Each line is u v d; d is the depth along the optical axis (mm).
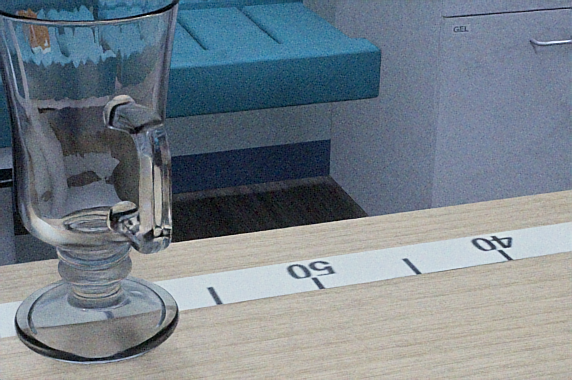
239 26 2287
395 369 486
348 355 495
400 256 580
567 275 566
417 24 2432
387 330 515
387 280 558
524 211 634
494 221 621
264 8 2415
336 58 2089
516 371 486
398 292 547
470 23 2335
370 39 2677
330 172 3028
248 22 2315
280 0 2459
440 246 592
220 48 2150
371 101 2714
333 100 2122
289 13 2383
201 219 2774
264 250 584
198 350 497
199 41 2219
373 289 549
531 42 2394
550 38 2412
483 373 485
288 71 2066
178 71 1999
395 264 572
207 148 2894
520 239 601
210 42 2185
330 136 2998
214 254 579
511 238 602
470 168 2472
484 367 489
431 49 2383
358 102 2790
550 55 2428
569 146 2536
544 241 599
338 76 2103
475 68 2380
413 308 533
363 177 2815
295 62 2065
